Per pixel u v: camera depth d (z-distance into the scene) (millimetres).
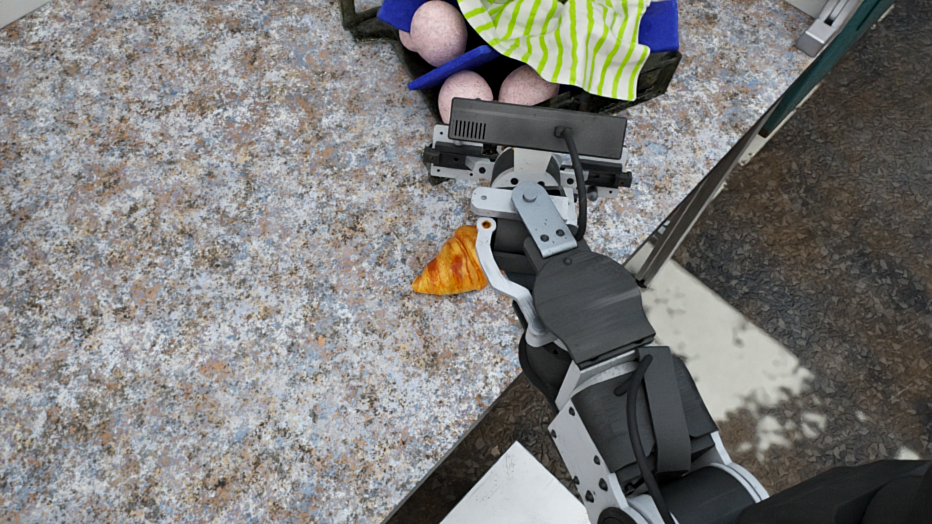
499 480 870
